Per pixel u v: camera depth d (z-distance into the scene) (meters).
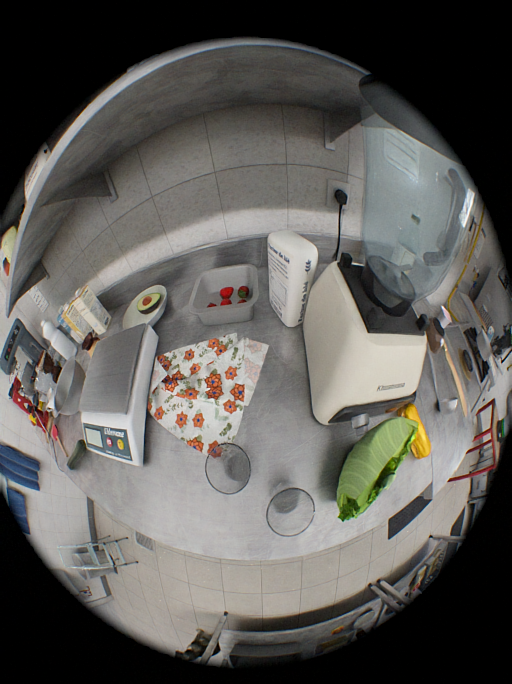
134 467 0.256
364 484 0.123
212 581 0.514
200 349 0.380
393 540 0.375
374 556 0.373
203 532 0.191
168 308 0.480
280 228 0.426
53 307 0.455
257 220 0.406
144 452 0.274
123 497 0.217
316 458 0.237
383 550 0.367
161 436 0.290
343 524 0.162
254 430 0.279
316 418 0.250
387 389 0.157
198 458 0.264
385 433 0.135
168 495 0.228
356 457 0.158
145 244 0.415
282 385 0.313
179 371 0.359
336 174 0.260
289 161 0.258
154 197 0.303
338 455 0.230
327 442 0.246
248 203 0.364
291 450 0.252
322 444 0.247
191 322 0.431
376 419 0.242
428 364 0.255
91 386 0.283
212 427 0.290
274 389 0.311
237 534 0.187
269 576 0.526
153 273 0.486
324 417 0.228
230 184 0.316
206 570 0.574
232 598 0.410
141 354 0.324
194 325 0.423
